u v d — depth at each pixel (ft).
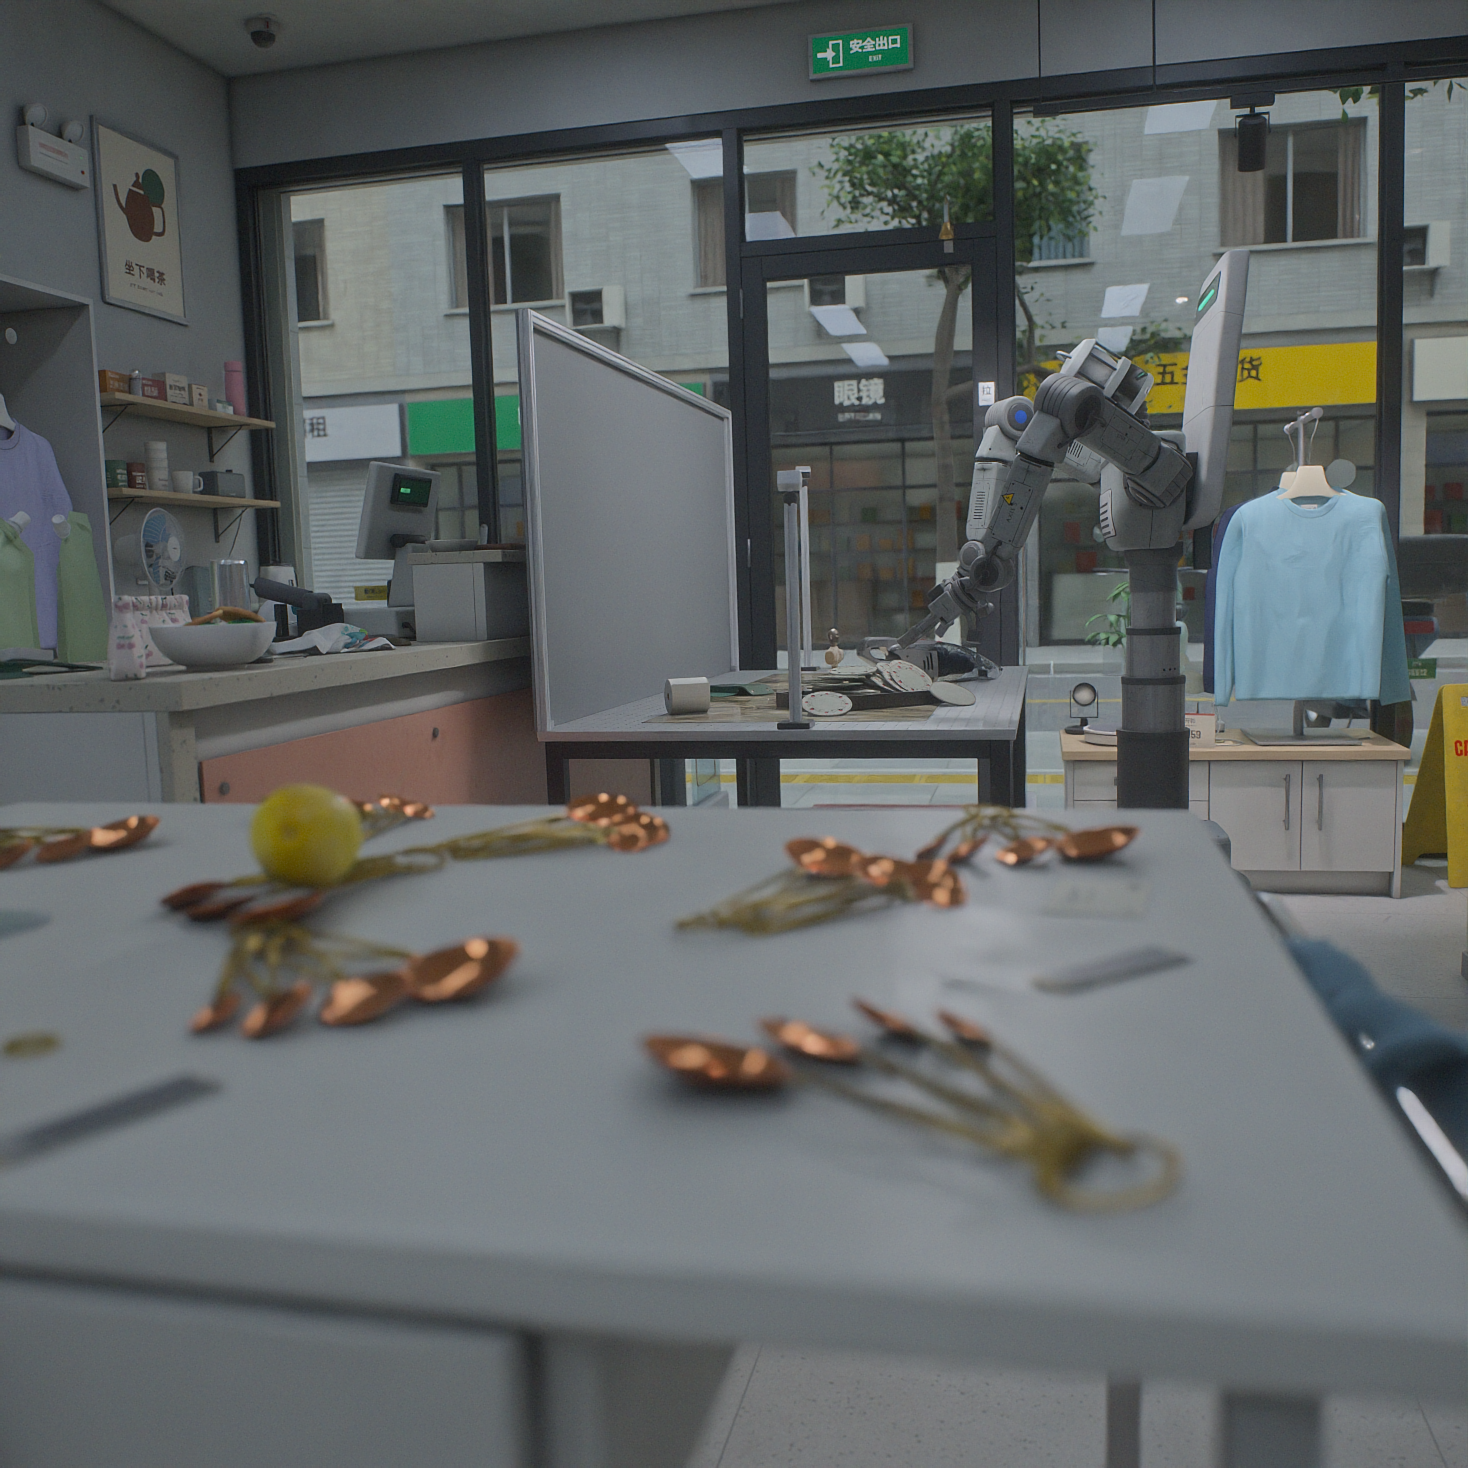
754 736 8.004
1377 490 14.653
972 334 15.333
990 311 15.233
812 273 15.625
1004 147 14.989
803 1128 1.418
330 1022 1.818
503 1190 1.292
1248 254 9.090
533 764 9.131
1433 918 12.348
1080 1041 1.653
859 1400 5.369
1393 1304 1.036
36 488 12.326
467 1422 1.181
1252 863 13.390
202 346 16.430
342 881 2.524
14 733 5.437
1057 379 8.131
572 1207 1.252
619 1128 1.433
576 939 2.212
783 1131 1.412
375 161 16.639
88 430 12.888
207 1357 1.236
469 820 3.392
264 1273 1.233
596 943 2.183
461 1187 1.301
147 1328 1.247
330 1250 1.214
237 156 17.004
